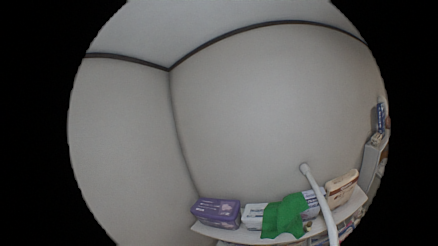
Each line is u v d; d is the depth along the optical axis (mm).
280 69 283
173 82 452
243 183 378
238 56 326
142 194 219
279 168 322
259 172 350
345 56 135
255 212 262
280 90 295
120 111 213
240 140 363
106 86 140
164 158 371
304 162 285
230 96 357
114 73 163
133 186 199
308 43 214
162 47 280
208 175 434
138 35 143
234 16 220
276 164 325
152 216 204
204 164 433
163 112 414
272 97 307
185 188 423
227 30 299
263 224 204
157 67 374
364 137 142
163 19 142
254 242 180
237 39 315
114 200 99
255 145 346
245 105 342
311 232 113
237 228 265
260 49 293
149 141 322
